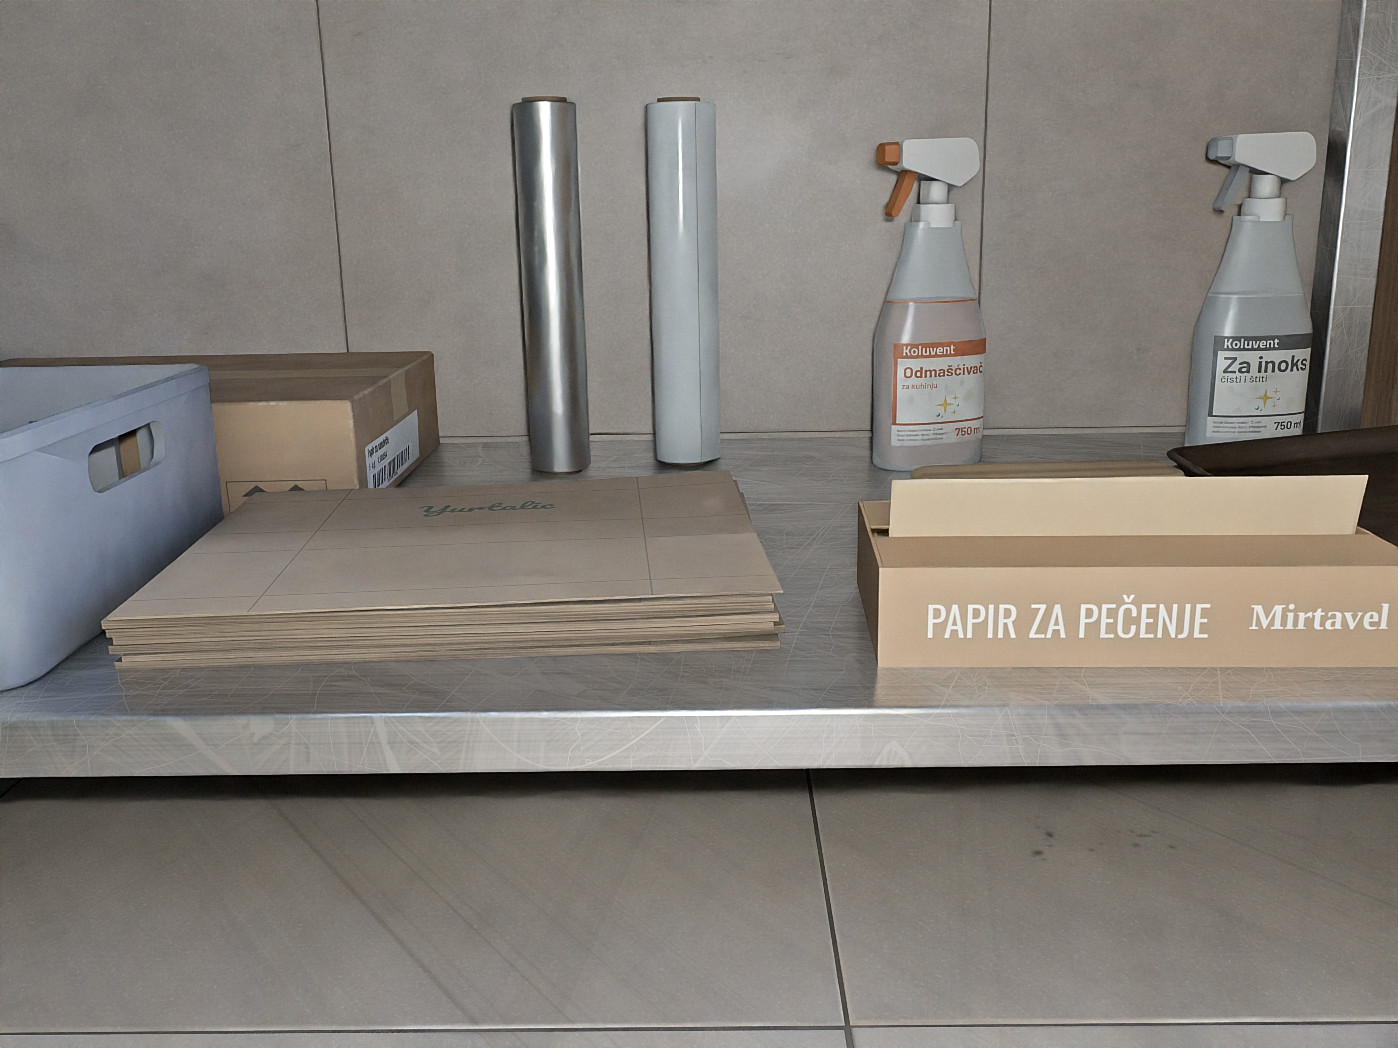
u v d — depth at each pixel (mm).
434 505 820
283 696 582
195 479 800
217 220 1168
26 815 900
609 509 800
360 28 1124
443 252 1173
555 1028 661
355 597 631
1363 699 557
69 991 696
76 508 647
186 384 786
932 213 996
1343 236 1098
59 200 1164
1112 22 1117
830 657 619
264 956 726
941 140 985
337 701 575
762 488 982
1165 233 1162
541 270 993
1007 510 639
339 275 1180
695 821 875
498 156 1151
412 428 1059
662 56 1128
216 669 618
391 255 1174
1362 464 918
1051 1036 645
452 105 1140
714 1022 661
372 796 920
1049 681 584
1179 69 1126
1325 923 739
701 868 813
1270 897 768
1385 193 1089
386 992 690
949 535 647
